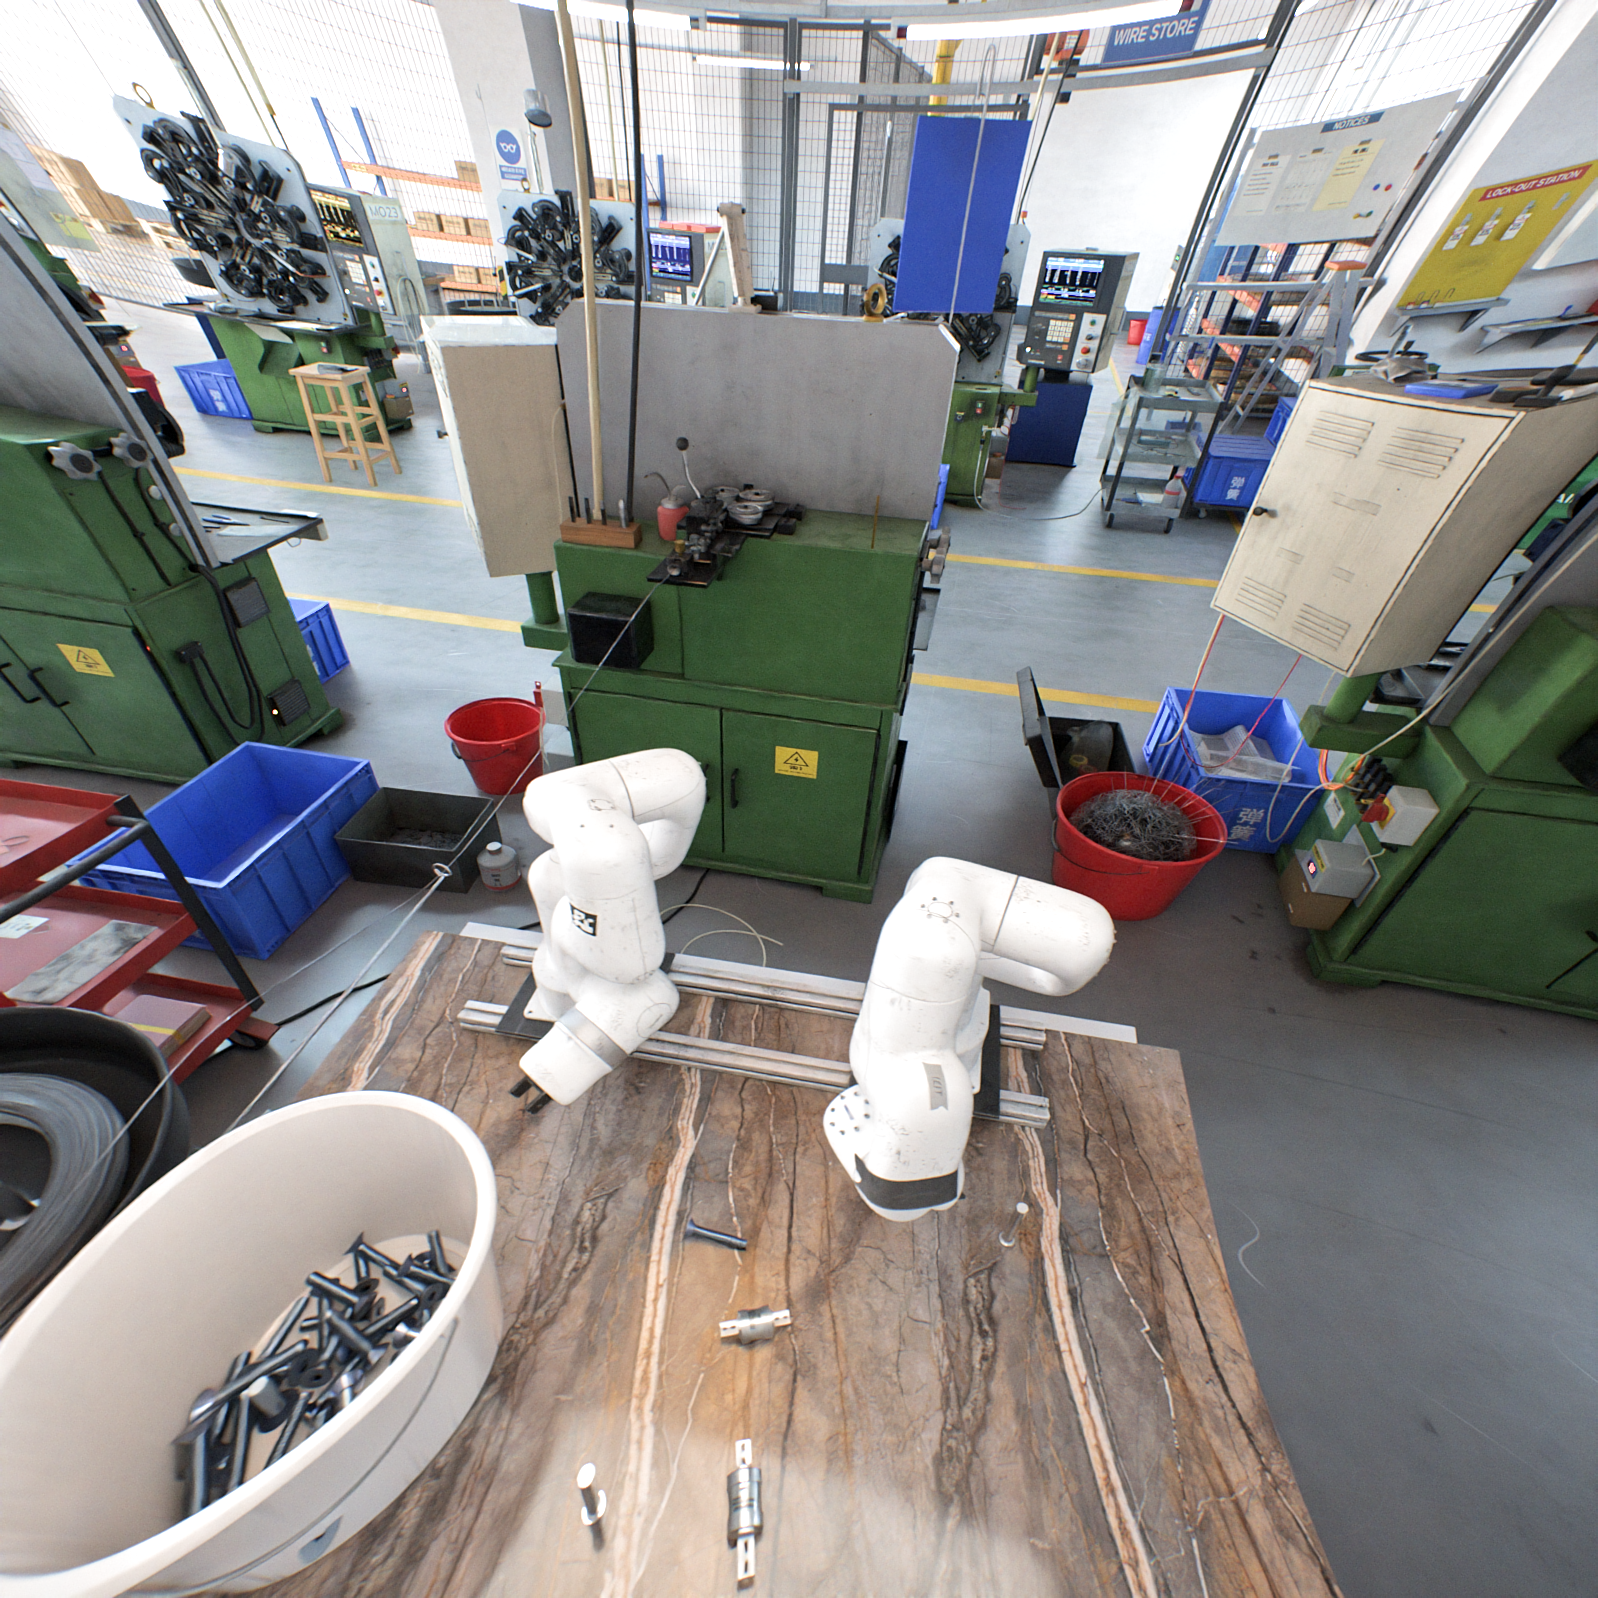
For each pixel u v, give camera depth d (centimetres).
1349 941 230.7
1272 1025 226.4
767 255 1246.6
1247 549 218.2
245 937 227.6
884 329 179.0
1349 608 197.8
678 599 204.8
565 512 228.1
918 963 65.9
